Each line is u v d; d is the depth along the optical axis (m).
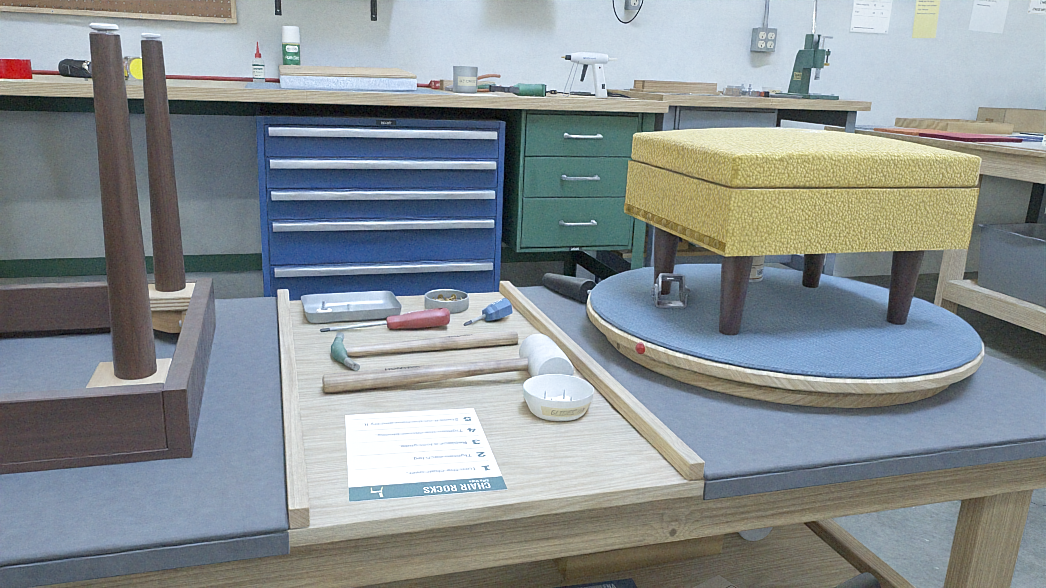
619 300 1.296
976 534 1.152
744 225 1.053
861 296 1.382
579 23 3.411
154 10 2.922
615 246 2.928
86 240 3.084
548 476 0.862
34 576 0.683
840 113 3.332
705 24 3.577
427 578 1.320
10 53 2.850
